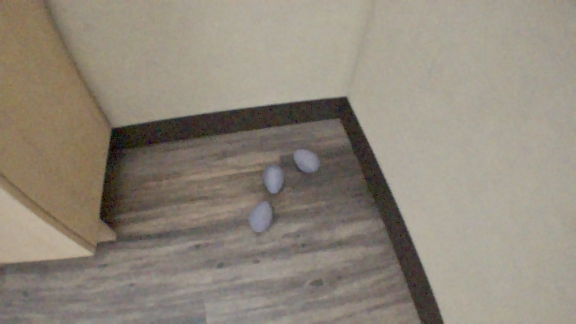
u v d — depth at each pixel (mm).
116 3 502
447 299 504
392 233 703
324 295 642
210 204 763
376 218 754
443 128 469
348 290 649
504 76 324
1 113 335
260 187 797
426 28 459
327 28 660
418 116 536
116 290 625
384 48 609
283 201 775
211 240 708
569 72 227
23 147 386
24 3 378
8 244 462
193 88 730
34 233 444
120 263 662
